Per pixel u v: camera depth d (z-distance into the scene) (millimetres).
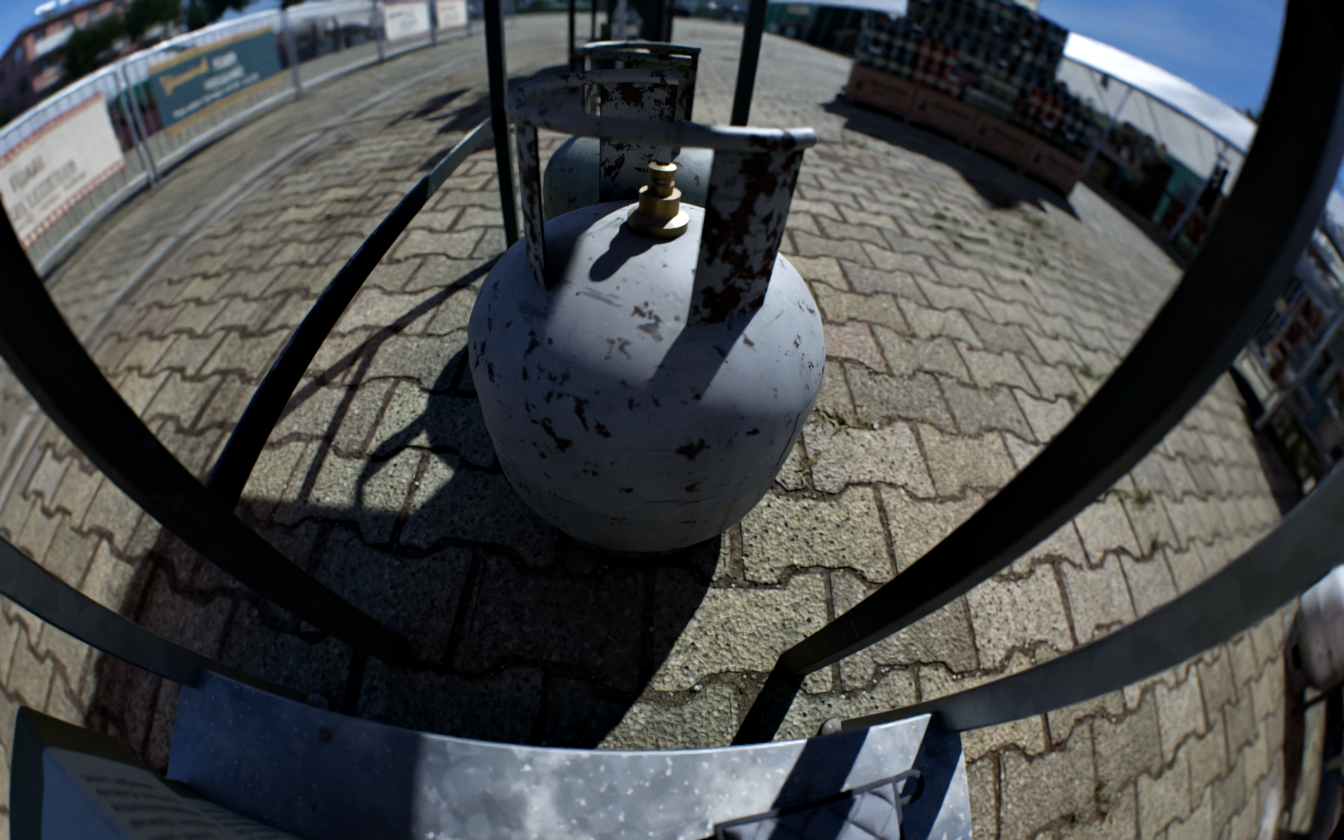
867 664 474
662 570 547
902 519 606
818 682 462
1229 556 525
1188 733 307
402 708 413
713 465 342
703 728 429
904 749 237
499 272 381
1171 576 518
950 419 743
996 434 729
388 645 412
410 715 409
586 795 222
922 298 1006
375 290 890
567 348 318
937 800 210
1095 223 2296
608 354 313
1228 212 55
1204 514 613
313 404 678
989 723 199
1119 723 368
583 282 329
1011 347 924
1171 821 214
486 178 1299
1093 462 132
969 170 2172
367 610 479
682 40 6104
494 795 216
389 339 786
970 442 711
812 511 609
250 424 252
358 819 189
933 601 243
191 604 432
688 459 331
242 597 460
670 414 315
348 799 196
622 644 486
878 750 238
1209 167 3332
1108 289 1379
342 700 406
